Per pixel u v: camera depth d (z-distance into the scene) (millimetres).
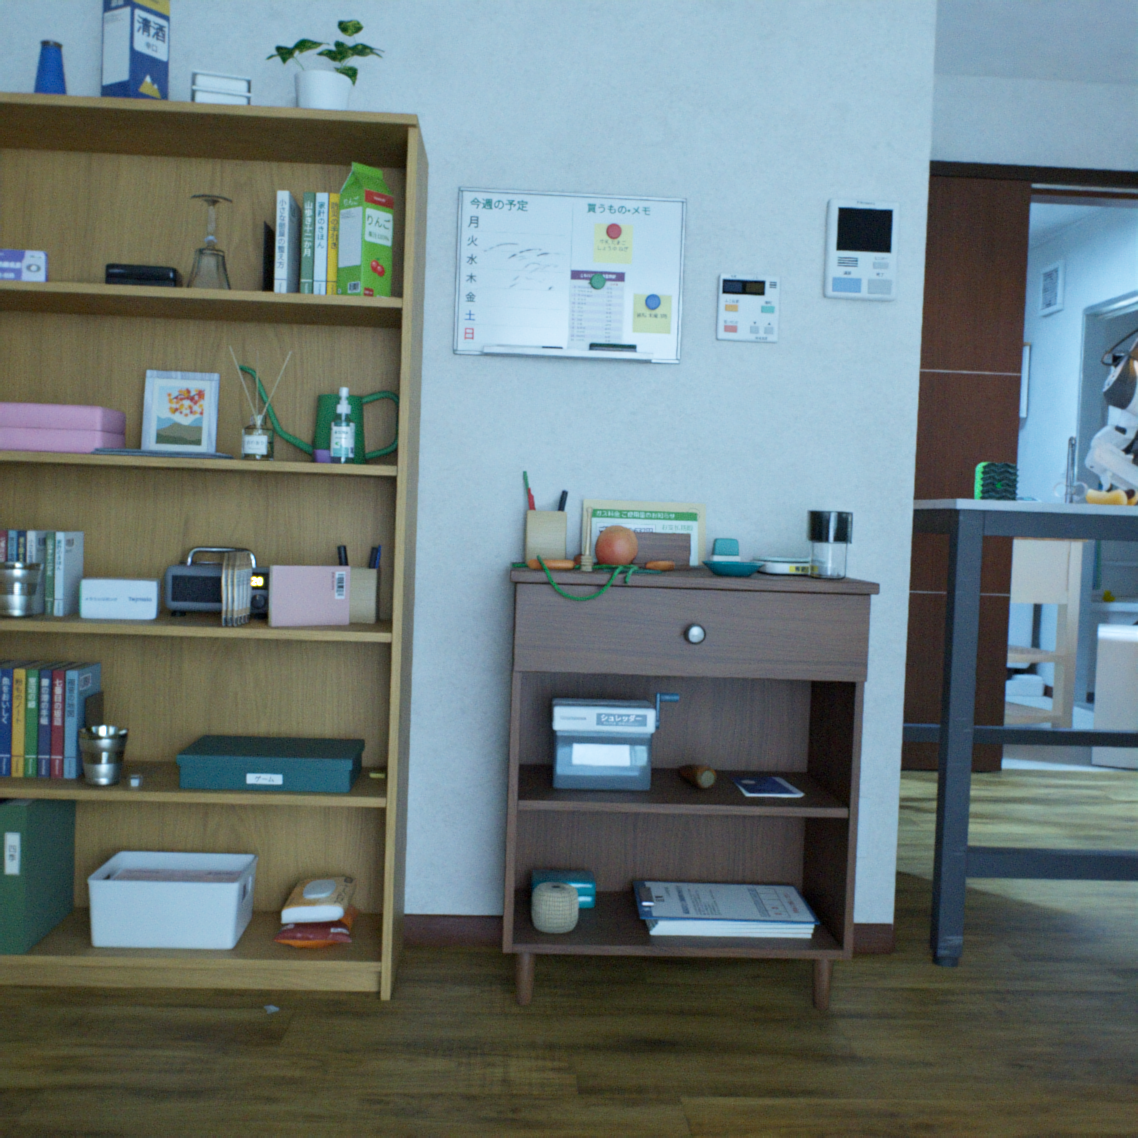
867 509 2523
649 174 2474
